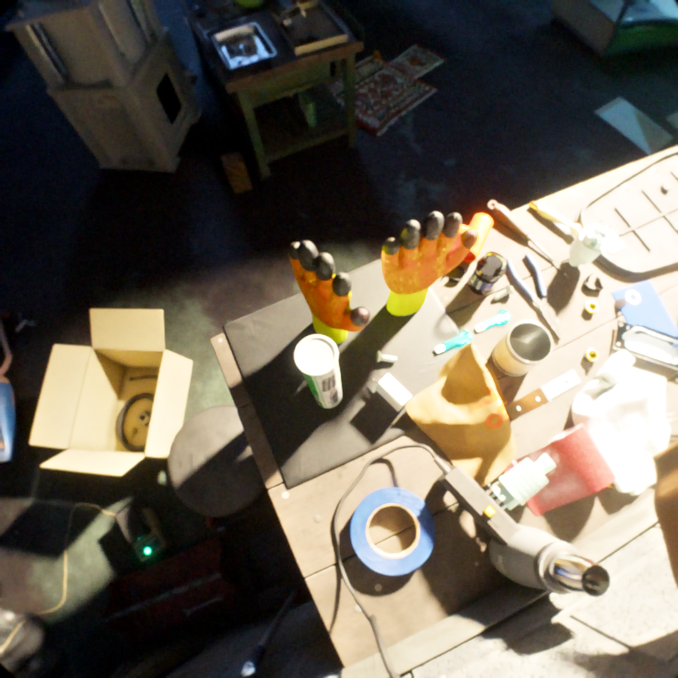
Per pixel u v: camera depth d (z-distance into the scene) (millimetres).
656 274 777
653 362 710
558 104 2044
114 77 1446
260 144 1717
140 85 1543
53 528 1369
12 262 1788
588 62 2183
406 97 2058
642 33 2184
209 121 2055
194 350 1601
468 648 472
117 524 1374
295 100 1921
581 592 380
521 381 709
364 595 597
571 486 606
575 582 386
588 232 700
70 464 1135
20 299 1714
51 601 1276
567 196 849
